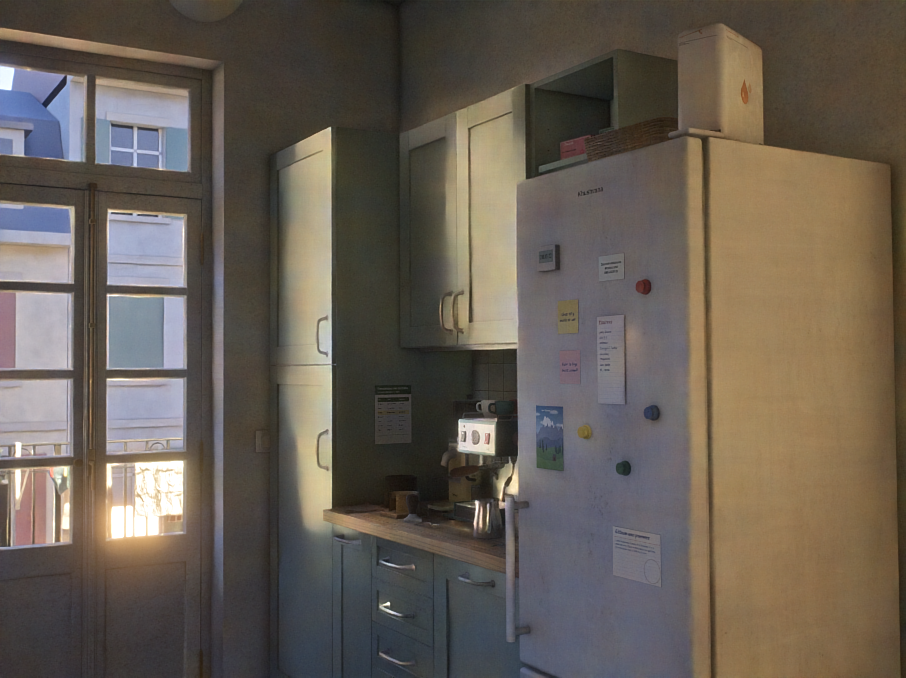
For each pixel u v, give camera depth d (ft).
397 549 10.547
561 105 10.421
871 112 8.149
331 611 11.875
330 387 11.973
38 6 12.310
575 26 11.369
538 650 8.111
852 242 7.643
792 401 7.254
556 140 10.374
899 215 7.927
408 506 10.806
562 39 11.566
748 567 6.979
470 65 13.202
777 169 7.250
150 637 13.234
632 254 7.230
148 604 13.234
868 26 8.182
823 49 8.548
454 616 9.641
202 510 13.611
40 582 12.573
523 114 10.292
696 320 6.802
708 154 6.918
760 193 7.153
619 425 7.325
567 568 7.811
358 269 12.171
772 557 7.101
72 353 12.845
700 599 6.742
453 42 13.565
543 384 8.099
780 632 7.119
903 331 7.885
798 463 7.266
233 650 13.297
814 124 8.616
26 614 12.479
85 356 12.878
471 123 11.114
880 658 7.659
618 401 7.306
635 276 7.201
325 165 12.168
